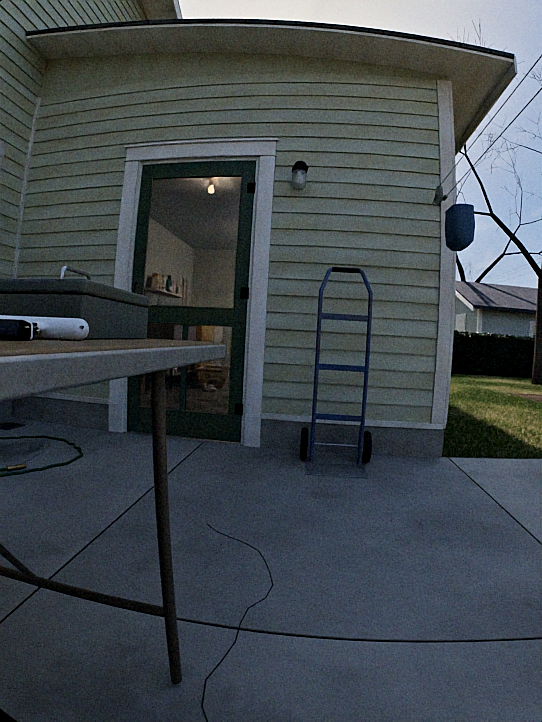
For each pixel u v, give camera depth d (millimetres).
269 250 2595
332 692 698
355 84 2506
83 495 1609
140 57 2656
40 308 486
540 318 8214
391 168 2498
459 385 7409
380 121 2493
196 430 2709
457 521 1555
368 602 1022
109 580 1036
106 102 2683
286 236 2589
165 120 2642
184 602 982
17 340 338
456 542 1370
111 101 2679
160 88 2632
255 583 1104
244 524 1500
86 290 486
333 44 2356
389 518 1599
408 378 2545
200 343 634
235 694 683
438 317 2499
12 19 2270
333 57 2498
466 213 1855
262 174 2580
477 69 2285
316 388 2305
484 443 2906
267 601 1018
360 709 653
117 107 2681
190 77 2623
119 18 3666
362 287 2555
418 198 2491
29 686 623
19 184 2716
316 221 2566
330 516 1612
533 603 962
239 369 2664
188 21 2309
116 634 819
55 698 609
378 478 2110
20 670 657
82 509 1473
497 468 2283
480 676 719
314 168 2558
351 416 2297
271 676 740
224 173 2627
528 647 792
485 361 10583
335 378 2589
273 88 2558
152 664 742
